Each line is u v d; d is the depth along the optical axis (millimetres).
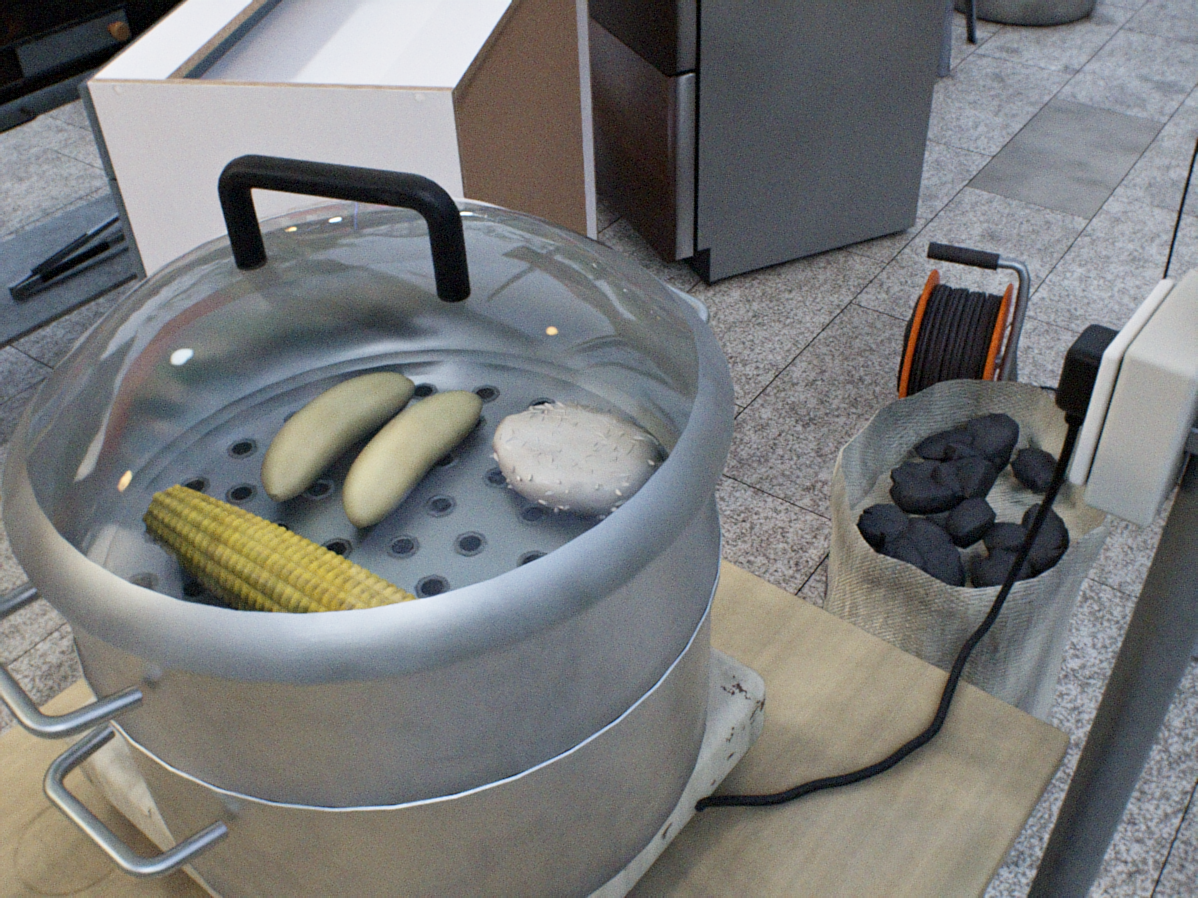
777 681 742
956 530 1317
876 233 2603
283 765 437
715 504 568
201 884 619
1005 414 1457
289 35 1743
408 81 1336
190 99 1368
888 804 671
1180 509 620
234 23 1529
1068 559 1238
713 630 776
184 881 650
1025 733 704
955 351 1904
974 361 1896
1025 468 1410
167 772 467
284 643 394
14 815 685
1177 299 586
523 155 1738
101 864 659
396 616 396
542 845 498
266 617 395
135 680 438
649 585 453
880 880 635
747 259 2499
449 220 434
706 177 2336
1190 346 555
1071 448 656
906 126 2462
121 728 479
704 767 629
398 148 1363
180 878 651
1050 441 1445
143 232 1501
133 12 2018
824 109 2354
